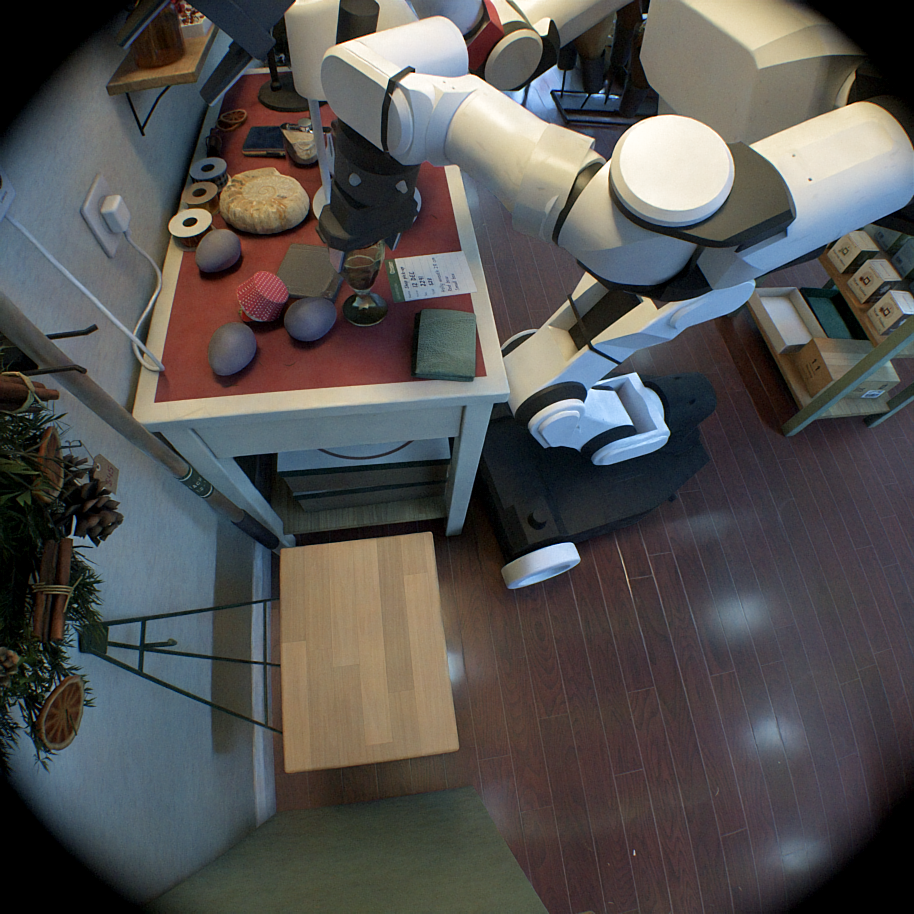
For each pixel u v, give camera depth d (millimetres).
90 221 563
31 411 345
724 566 1384
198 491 709
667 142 288
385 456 1022
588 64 2104
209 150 868
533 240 1930
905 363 1839
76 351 543
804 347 1560
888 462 1604
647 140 291
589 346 792
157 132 772
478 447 880
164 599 711
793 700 1225
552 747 1141
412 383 691
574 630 1272
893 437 1657
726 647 1279
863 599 1368
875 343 1226
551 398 863
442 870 566
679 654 1263
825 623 1327
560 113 2411
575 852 1039
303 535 1324
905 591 1389
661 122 290
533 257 1885
